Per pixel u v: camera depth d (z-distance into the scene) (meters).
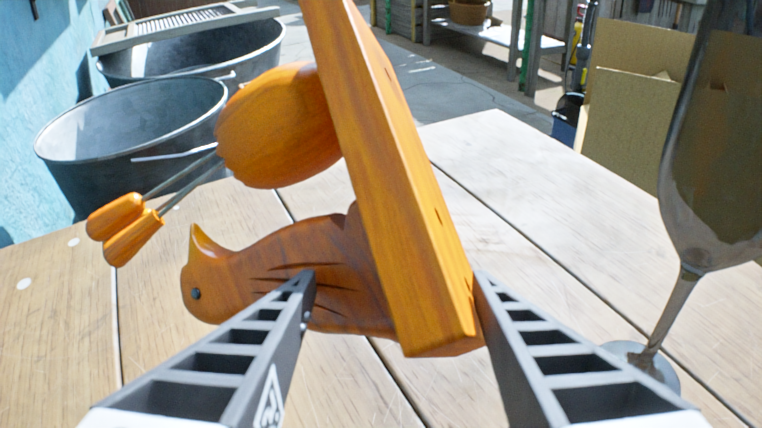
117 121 0.568
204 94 0.568
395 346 0.253
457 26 3.210
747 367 0.220
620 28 0.949
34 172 0.582
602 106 0.644
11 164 0.495
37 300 0.279
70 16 1.058
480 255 0.316
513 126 0.493
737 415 0.198
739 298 0.266
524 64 2.510
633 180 0.684
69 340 0.251
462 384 0.230
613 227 0.338
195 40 1.480
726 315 0.255
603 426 0.061
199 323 0.267
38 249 0.328
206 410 0.076
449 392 0.227
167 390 0.075
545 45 2.777
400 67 3.010
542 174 0.406
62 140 0.491
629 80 0.606
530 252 0.317
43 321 0.262
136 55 1.327
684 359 0.231
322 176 0.411
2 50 0.521
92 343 0.250
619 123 0.646
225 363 0.086
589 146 0.687
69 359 0.238
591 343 0.088
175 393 0.075
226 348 0.087
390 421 0.214
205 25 1.172
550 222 0.346
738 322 0.249
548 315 0.102
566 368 0.086
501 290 0.119
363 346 0.253
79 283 0.295
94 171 0.395
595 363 0.084
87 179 0.400
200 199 0.385
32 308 0.272
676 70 0.940
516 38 2.594
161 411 0.076
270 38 1.300
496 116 0.516
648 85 0.597
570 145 1.641
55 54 0.835
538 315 0.103
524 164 0.422
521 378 0.080
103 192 0.413
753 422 0.191
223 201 0.381
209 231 0.346
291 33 4.020
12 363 0.231
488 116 0.517
